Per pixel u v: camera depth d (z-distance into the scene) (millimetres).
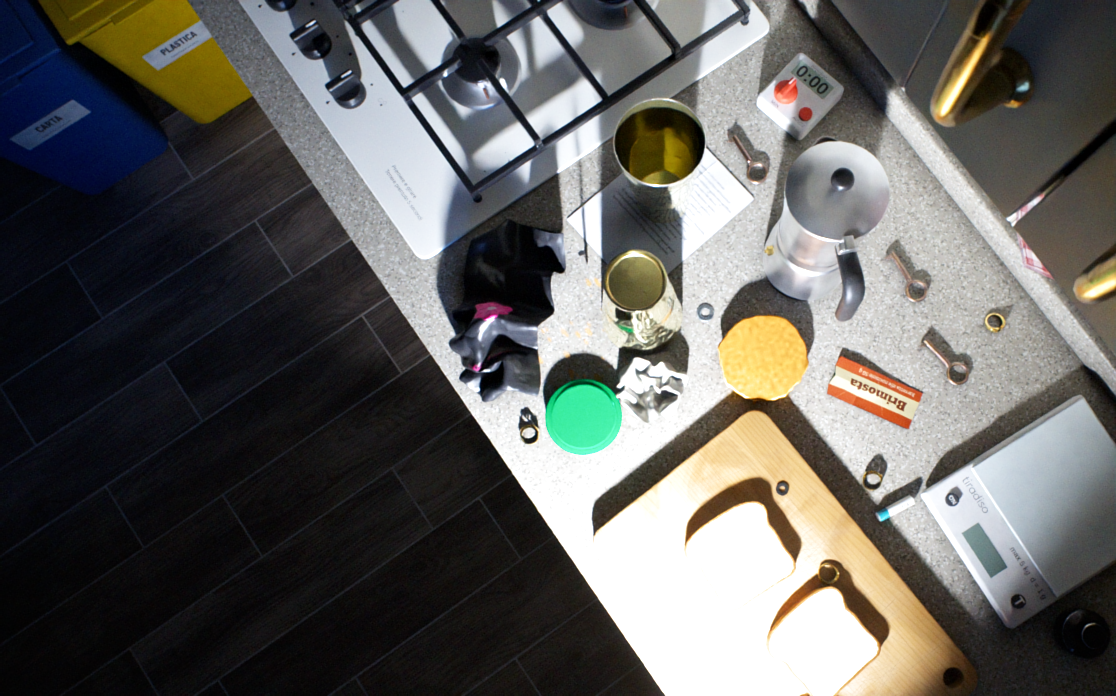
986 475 801
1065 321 820
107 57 1521
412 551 1702
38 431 1734
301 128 872
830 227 669
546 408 821
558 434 815
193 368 1753
